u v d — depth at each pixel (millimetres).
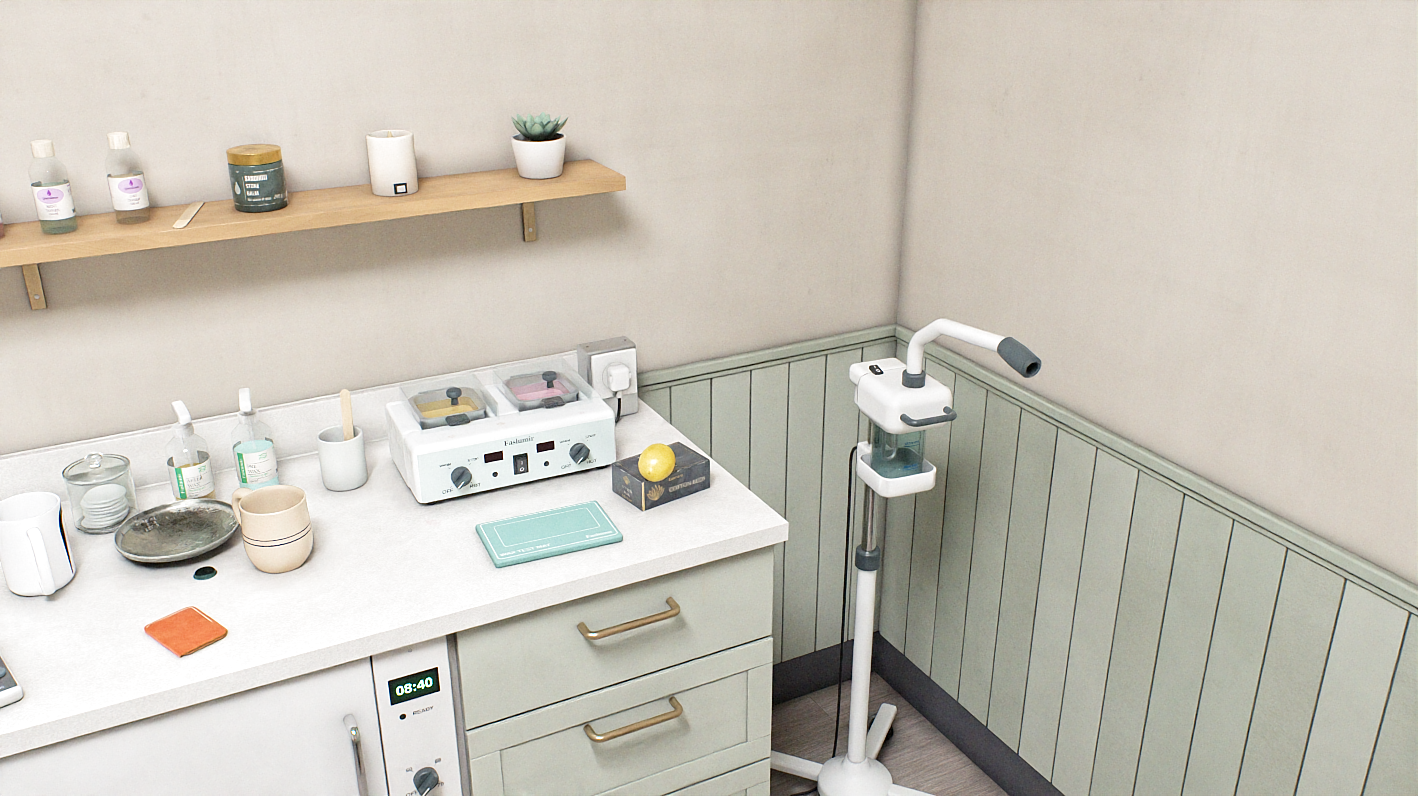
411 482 1867
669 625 1801
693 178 2217
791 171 2310
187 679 1468
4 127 1684
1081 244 2044
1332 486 1700
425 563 1714
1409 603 1609
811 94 2272
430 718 1658
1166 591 2007
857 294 2488
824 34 2240
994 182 2208
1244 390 1803
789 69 2231
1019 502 2300
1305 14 1604
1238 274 1774
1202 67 1763
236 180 1760
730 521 1823
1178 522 1956
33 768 1417
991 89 2170
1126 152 1920
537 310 2162
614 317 2241
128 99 1744
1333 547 1701
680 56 2121
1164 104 1836
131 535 1756
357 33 1858
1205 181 1796
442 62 1933
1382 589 1641
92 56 1704
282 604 1618
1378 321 1593
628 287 2232
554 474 1936
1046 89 2049
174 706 1461
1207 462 1890
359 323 2018
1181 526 1951
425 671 1627
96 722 1422
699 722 1899
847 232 2421
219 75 1788
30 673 1480
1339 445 1678
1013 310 2227
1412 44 1486
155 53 1739
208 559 1725
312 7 1815
